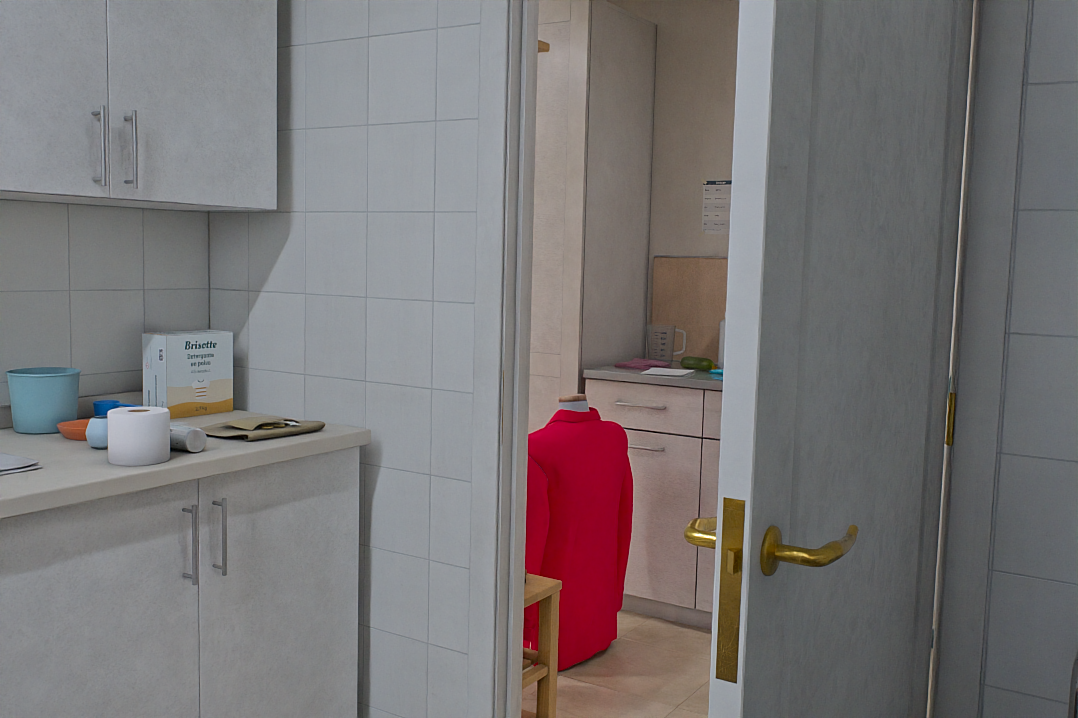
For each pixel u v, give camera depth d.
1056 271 1.649
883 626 1.476
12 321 2.276
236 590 2.110
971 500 1.729
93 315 2.443
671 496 3.651
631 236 4.093
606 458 3.315
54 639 1.771
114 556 1.859
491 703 2.305
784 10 0.946
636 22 3.994
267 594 2.183
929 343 1.595
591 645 3.316
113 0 2.050
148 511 1.914
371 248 2.414
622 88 3.939
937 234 1.584
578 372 3.821
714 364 4.097
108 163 2.068
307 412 2.563
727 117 4.018
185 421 2.417
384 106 2.362
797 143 1.003
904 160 1.375
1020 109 1.650
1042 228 1.656
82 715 1.828
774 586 1.045
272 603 2.197
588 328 3.856
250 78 2.357
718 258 4.065
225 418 2.475
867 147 1.220
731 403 0.975
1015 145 1.655
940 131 1.548
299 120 2.507
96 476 1.815
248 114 2.360
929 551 1.707
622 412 3.732
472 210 2.251
